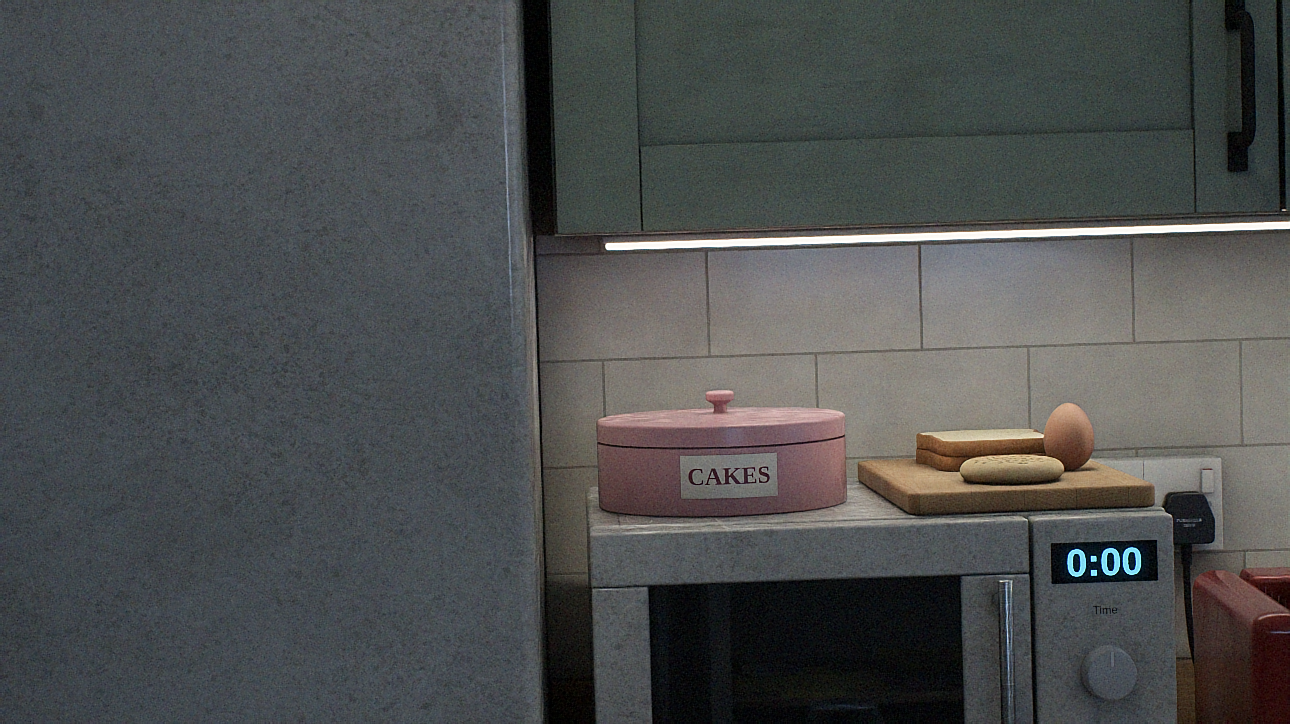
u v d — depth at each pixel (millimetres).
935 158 2265
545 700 2306
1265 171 2274
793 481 2243
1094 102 2274
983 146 2266
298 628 1919
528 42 2574
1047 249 2591
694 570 2160
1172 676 2176
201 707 1920
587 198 2259
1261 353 2602
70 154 1898
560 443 2587
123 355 1906
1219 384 2602
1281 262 2598
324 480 1914
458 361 1913
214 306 1906
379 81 1901
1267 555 2612
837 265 2586
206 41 1896
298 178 1903
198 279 1905
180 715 1920
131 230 1902
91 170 1899
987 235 2321
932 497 2194
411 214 1907
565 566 2593
